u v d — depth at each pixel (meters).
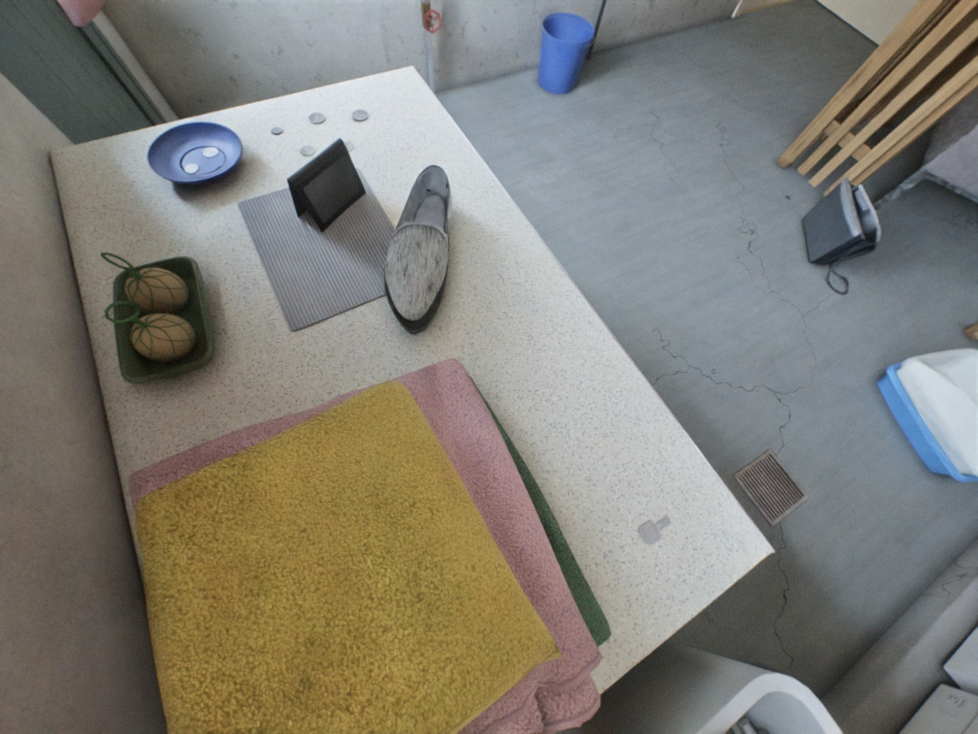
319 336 0.469
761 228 1.820
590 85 2.150
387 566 0.267
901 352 1.603
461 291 0.514
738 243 1.768
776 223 1.843
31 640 0.258
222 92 1.547
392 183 0.580
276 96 1.653
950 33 1.660
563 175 1.844
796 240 1.809
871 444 1.422
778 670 1.109
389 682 0.242
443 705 0.235
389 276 0.461
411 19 1.666
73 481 0.343
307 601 0.256
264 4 1.393
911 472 1.392
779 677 0.353
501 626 0.253
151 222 0.514
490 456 0.358
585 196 1.801
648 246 1.712
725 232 1.789
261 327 0.467
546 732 0.299
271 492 0.280
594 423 0.456
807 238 1.803
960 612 1.122
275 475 0.285
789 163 1.987
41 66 0.693
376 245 0.529
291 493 0.281
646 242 1.720
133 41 1.306
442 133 0.633
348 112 0.633
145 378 0.401
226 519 0.270
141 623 0.341
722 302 1.624
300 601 0.255
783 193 1.933
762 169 1.993
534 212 1.732
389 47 1.714
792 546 1.251
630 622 0.378
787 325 1.606
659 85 2.209
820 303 1.669
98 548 0.336
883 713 1.006
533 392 0.465
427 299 0.454
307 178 0.474
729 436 1.384
